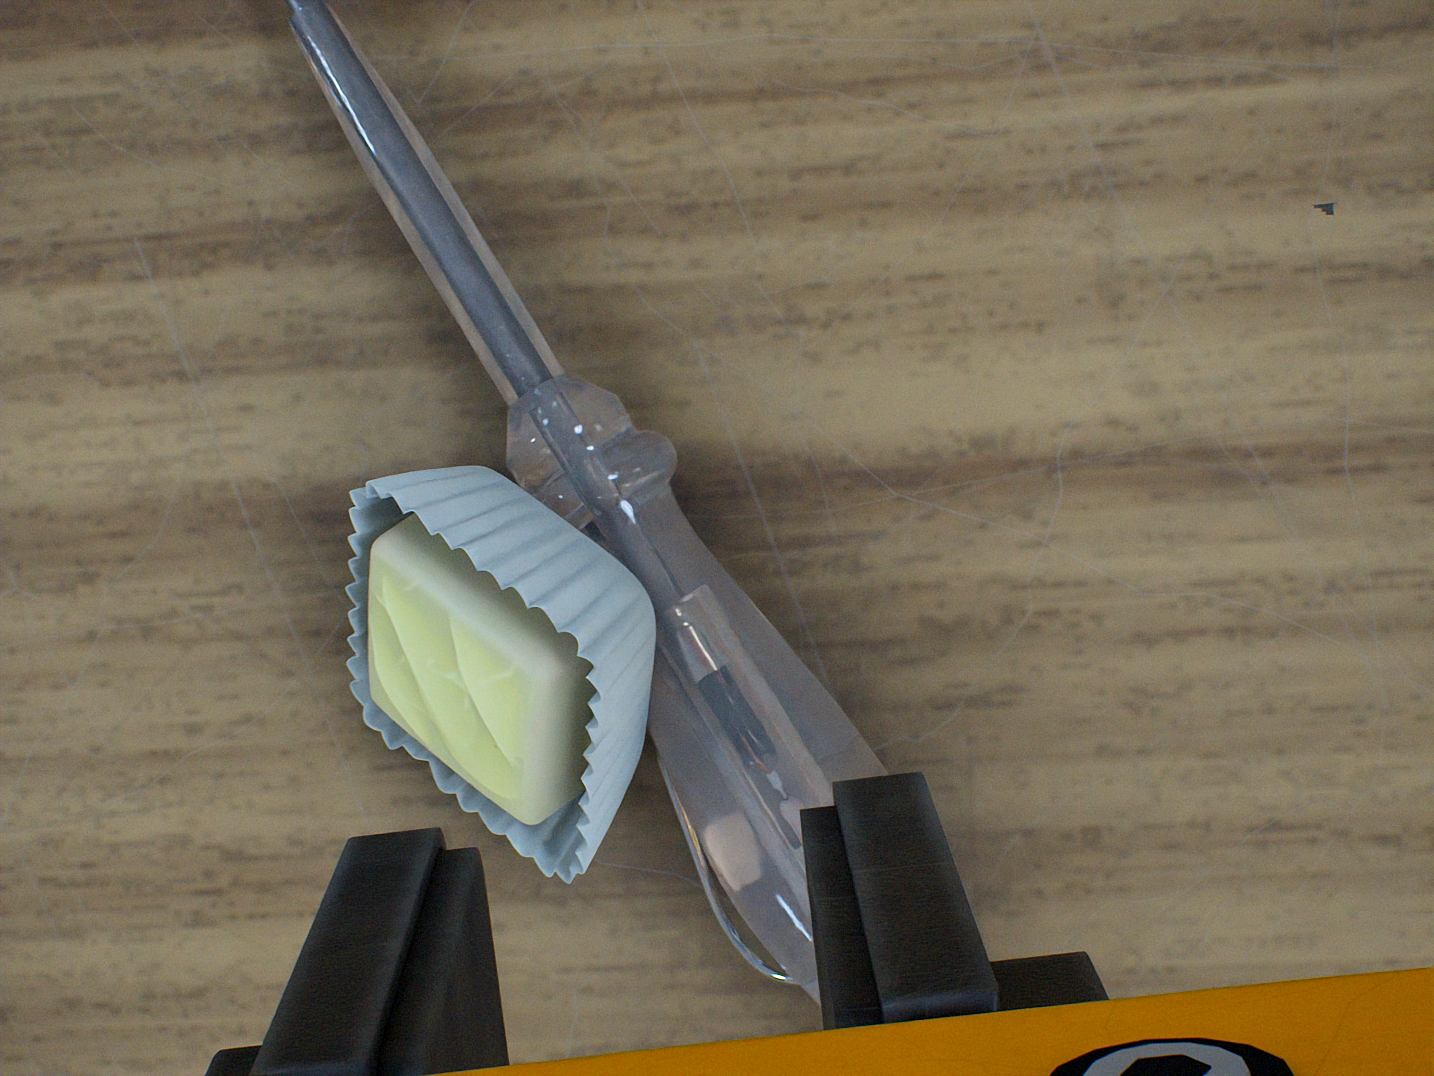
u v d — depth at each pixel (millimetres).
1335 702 284
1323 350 282
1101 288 285
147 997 306
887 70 288
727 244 292
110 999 307
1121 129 284
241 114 300
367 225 298
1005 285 287
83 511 305
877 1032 79
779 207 290
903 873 134
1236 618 285
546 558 268
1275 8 281
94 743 306
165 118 301
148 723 305
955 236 288
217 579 303
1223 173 283
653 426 294
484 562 265
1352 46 280
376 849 150
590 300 294
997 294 287
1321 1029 75
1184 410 285
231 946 305
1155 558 286
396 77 297
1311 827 285
